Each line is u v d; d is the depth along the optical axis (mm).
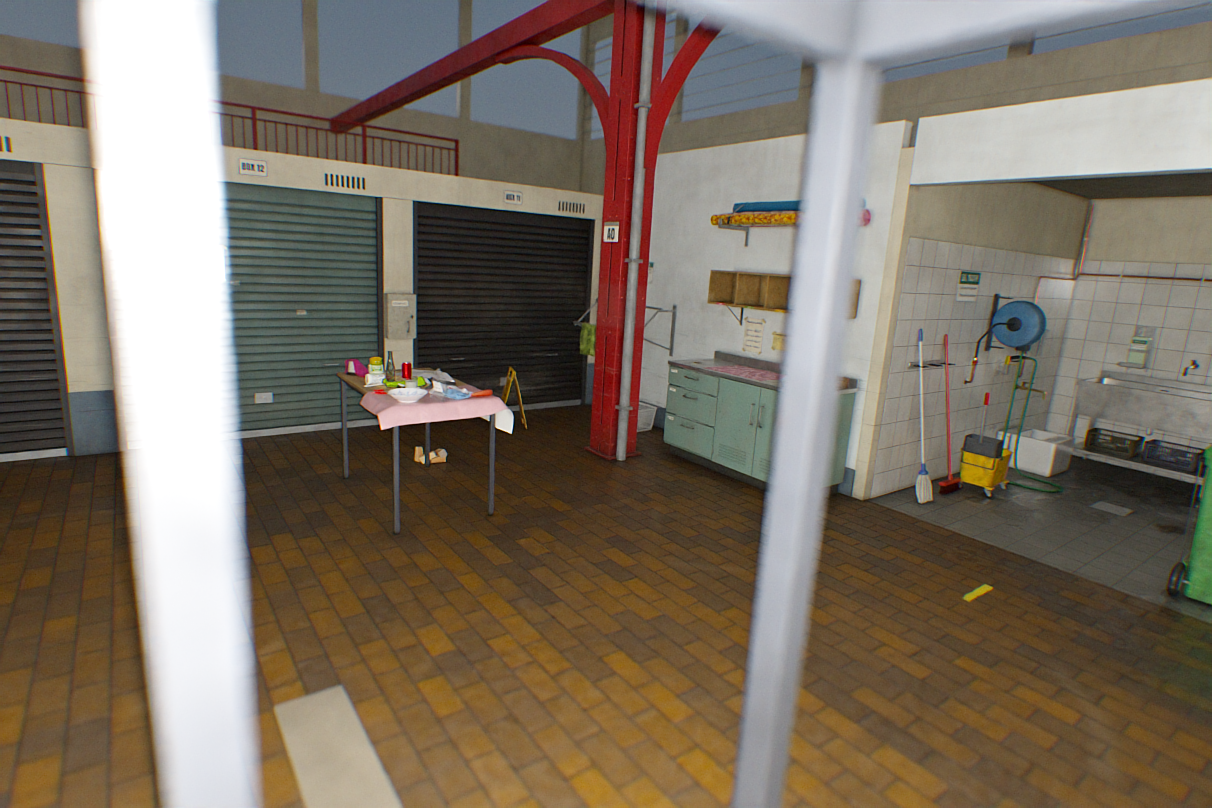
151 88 573
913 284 4800
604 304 5573
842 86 1155
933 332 5117
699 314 6282
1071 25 925
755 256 5671
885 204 4671
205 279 626
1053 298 6388
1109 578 3896
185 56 582
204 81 595
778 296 5320
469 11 13403
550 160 15193
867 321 4857
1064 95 7653
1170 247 5990
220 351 647
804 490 1298
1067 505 5170
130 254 588
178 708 690
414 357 6388
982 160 4122
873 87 1171
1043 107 3826
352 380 4417
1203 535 3590
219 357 647
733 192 5817
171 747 693
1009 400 6250
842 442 4981
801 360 1272
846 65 1146
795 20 1036
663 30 5129
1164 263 6030
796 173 5263
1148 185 5409
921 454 5039
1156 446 5815
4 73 9568
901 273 4685
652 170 5343
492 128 14206
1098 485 5749
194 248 616
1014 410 6370
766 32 1038
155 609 658
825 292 1217
